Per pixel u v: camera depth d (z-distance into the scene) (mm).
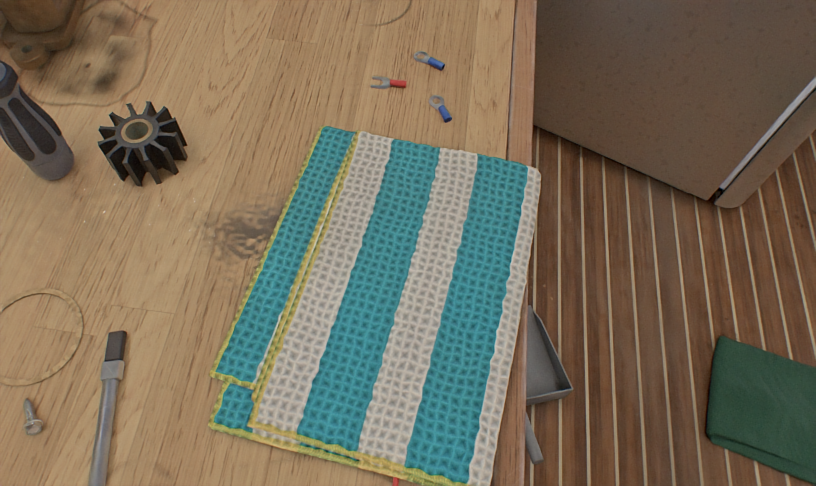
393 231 423
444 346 381
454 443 352
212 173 456
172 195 446
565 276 1415
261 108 488
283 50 520
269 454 358
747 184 1376
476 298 399
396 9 546
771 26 1077
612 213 1501
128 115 483
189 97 493
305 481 351
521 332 398
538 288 1399
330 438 357
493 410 362
